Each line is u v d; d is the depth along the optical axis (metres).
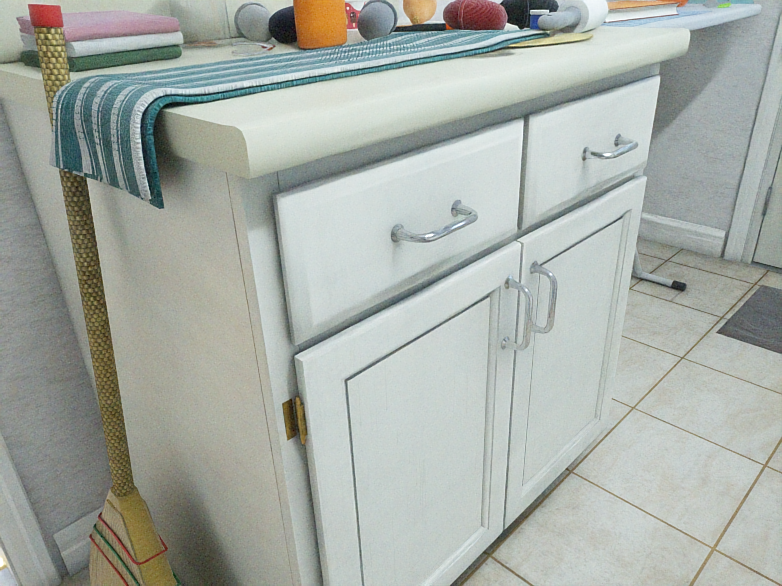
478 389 0.877
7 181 0.931
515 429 0.988
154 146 0.573
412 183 0.632
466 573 1.172
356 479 0.731
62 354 1.069
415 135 0.643
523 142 0.783
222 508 0.845
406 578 0.892
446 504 0.912
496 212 0.760
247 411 0.667
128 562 0.865
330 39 0.903
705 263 2.316
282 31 0.975
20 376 1.030
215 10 1.060
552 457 1.162
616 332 1.181
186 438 0.847
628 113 0.936
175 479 0.957
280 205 0.529
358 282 0.619
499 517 1.048
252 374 0.624
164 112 0.536
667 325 1.936
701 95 2.212
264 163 0.479
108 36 0.780
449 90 0.609
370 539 0.792
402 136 0.630
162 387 0.842
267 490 0.707
